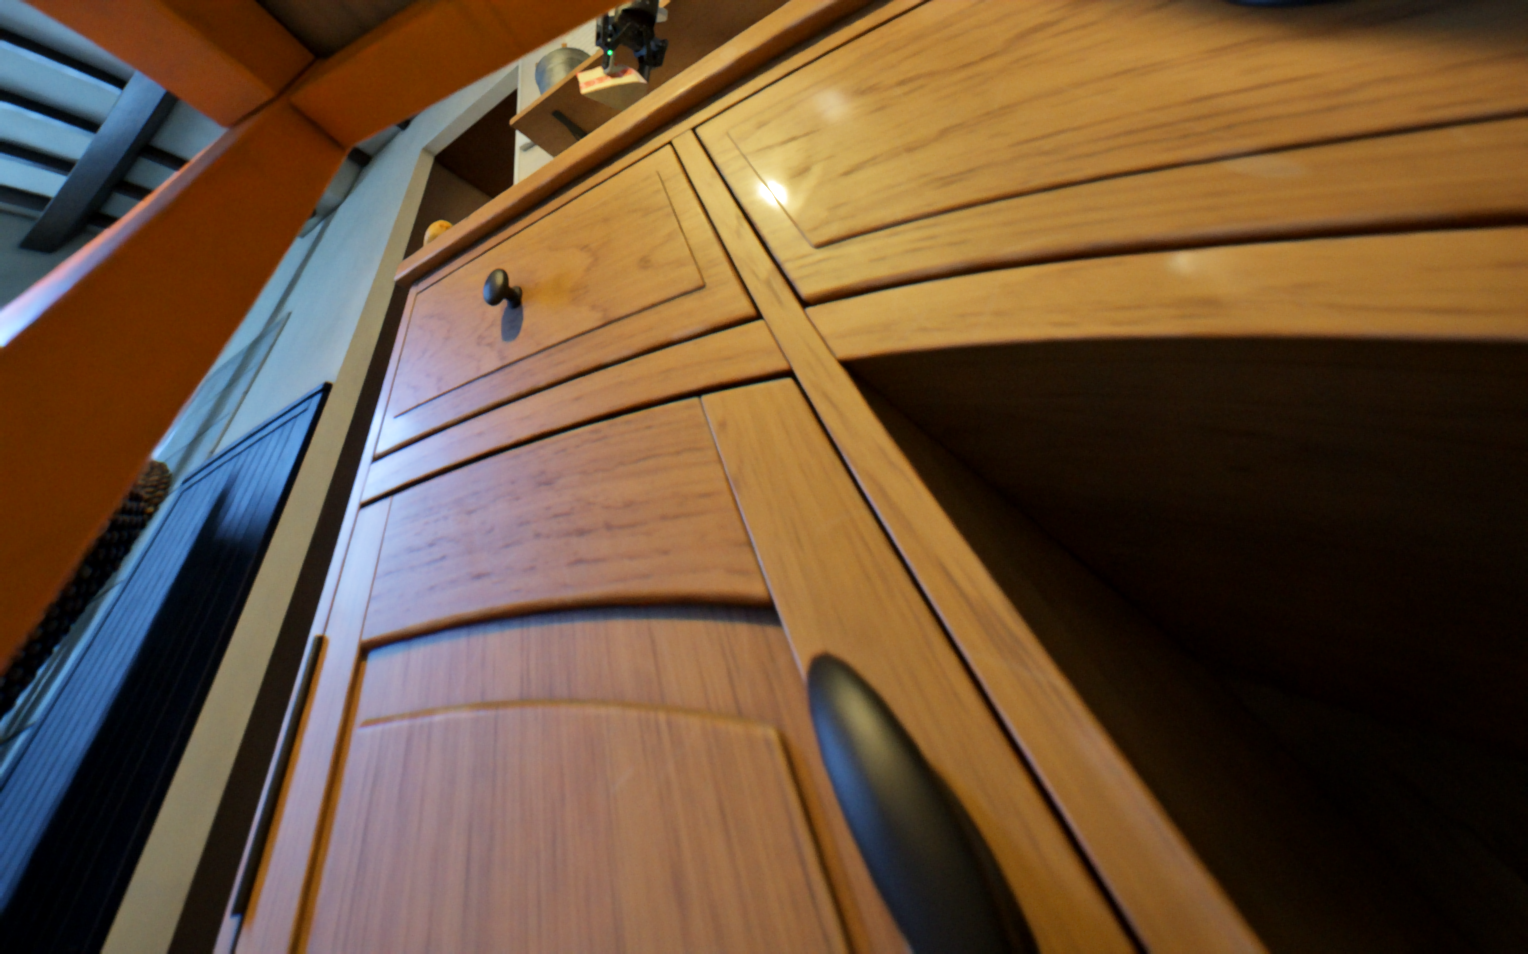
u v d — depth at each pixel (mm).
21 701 1526
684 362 220
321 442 1129
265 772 1117
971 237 178
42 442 70
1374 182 150
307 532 1040
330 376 1260
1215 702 240
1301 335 141
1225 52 176
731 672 169
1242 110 165
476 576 244
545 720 199
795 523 168
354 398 1228
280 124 124
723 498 184
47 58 2503
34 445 70
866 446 166
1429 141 151
